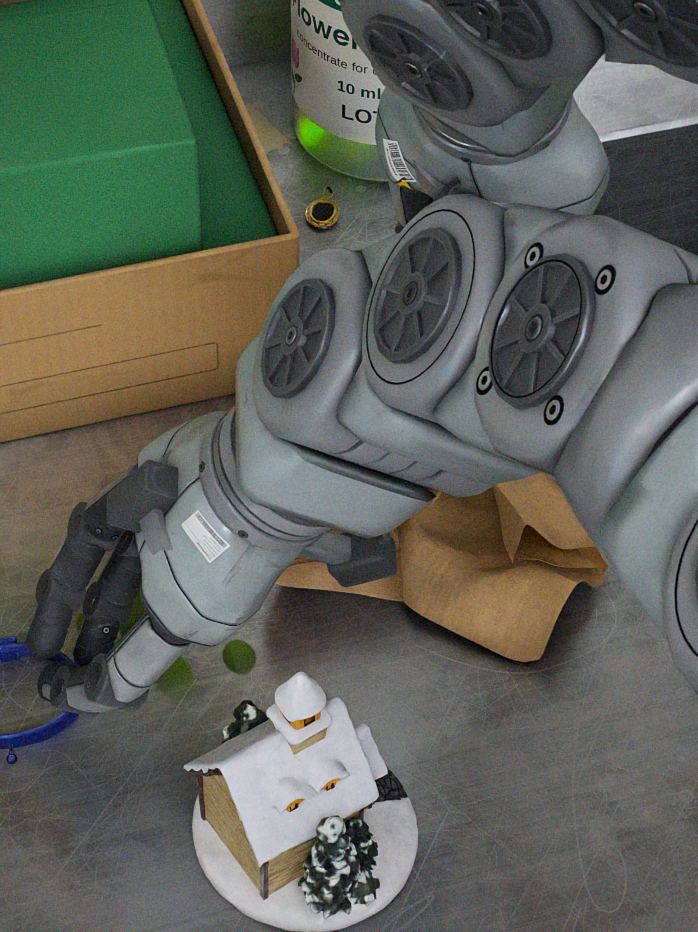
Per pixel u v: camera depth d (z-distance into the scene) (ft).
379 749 3.413
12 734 3.376
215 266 3.654
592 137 2.900
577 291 2.231
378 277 2.570
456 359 2.400
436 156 2.880
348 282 2.637
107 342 3.705
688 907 3.244
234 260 3.657
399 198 3.108
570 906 3.242
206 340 3.768
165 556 2.963
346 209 4.190
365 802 3.164
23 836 3.305
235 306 3.731
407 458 2.705
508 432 2.272
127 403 3.820
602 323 2.191
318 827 3.094
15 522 3.691
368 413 2.566
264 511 2.853
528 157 2.851
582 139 2.887
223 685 3.485
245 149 3.878
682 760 3.407
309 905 3.194
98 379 3.760
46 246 3.563
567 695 3.482
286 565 2.982
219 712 3.453
